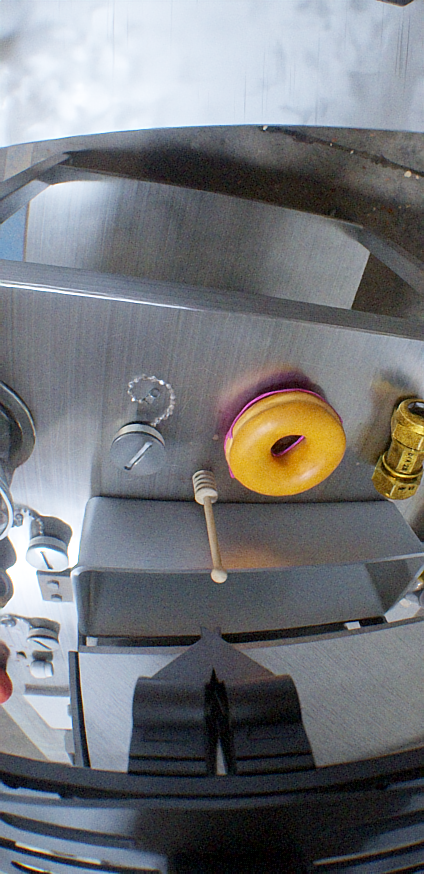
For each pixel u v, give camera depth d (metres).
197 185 0.976
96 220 0.764
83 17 0.304
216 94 0.379
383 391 0.408
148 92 0.359
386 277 1.243
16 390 0.303
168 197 0.786
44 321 0.285
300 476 0.380
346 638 0.362
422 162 1.099
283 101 0.399
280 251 0.905
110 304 0.295
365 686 0.343
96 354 0.310
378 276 1.234
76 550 0.403
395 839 0.061
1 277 0.268
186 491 0.401
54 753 0.790
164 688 0.097
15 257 0.916
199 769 0.075
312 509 0.445
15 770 0.058
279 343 0.351
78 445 0.343
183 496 0.404
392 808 0.062
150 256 0.831
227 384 0.356
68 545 0.396
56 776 0.062
